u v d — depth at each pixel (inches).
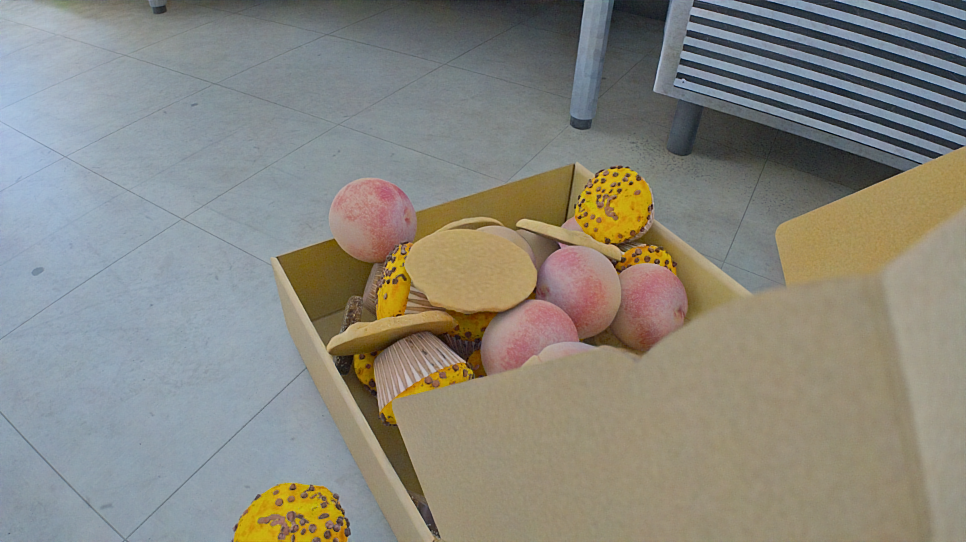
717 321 3.85
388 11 54.56
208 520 17.79
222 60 45.08
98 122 37.23
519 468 8.03
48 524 17.16
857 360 3.11
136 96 40.18
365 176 32.76
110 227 28.74
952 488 3.06
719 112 40.80
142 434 19.97
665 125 38.79
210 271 26.51
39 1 59.65
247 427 20.46
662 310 19.95
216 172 32.74
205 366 22.41
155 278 26.02
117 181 31.90
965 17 22.65
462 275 18.67
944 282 3.16
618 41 50.58
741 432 3.95
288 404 21.29
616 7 57.28
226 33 49.77
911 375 2.93
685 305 20.69
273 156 34.14
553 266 19.58
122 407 20.76
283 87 41.31
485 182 32.68
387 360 17.59
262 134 36.10
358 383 22.07
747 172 34.74
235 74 43.01
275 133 36.22
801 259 18.33
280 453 19.76
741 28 28.49
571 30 52.15
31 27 52.77
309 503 16.27
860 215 16.11
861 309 3.01
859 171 35.70
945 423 3.06
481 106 39.72
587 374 5.72
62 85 41.87
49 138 35.63
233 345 23.27
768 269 27.97
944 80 24.56
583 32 33.84
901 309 2.94
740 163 35.51
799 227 18.05
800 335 3.37
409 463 19.65
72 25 52.60
